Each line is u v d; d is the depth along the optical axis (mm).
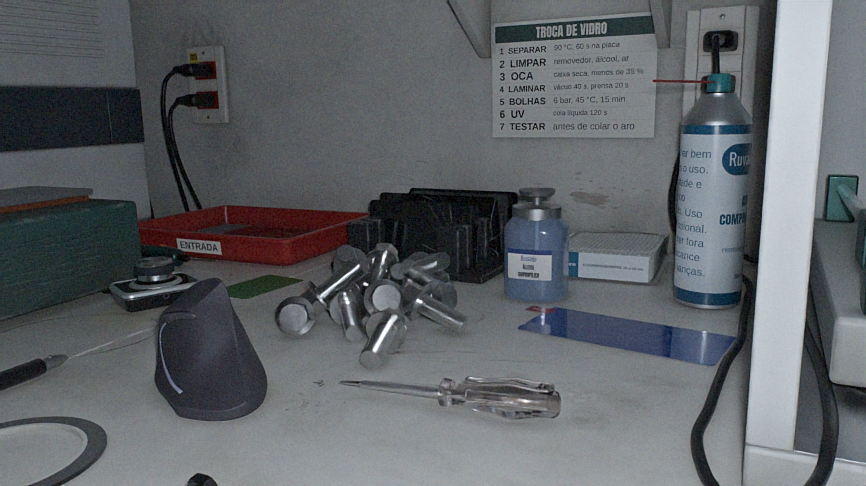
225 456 363
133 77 1031
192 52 1092
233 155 1107
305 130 1035
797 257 291
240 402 402
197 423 402
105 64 988
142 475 345
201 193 1154
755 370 307
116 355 517
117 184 1020
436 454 361
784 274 294
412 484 332
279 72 1037
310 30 998
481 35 847
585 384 446
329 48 989
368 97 975
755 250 783
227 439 382
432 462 352
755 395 309
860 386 352
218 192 1136
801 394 365
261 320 596
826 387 358
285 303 551
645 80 799
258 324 585
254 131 1079
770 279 297
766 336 302
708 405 397
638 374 461
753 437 312
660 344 517
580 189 862
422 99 938
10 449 375
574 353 502
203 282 436
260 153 1082
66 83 937
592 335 540
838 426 316
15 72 874
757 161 766
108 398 439
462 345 524
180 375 431
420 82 934
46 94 912
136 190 1051
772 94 284
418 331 558
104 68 987
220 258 830
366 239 755
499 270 738
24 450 373
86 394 446
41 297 611
